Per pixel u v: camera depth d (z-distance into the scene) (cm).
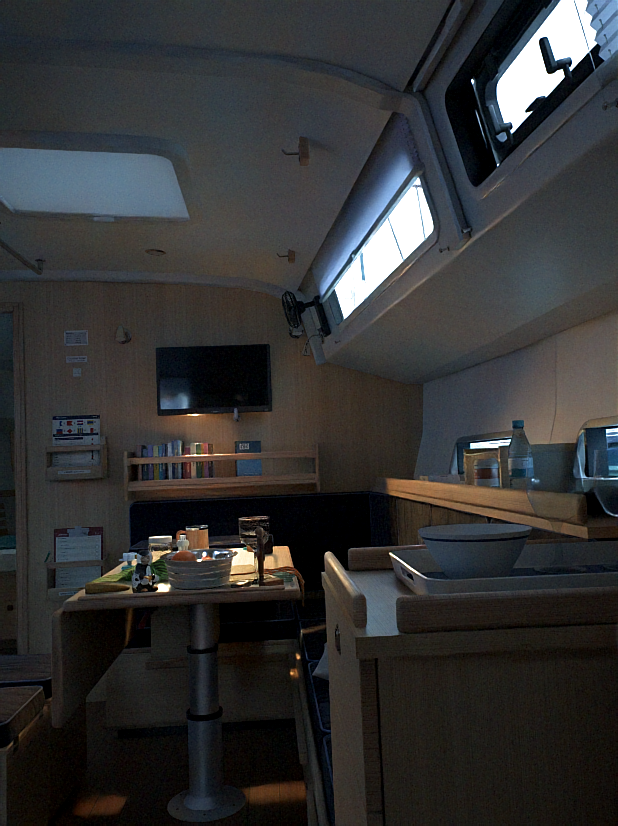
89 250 325.7
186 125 198.2
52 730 237.2
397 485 290.9
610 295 178.3
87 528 356.0
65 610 195.8
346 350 326.1
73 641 206.5
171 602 196.9
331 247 274.7
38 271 335.9
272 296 372.6
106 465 360.5
